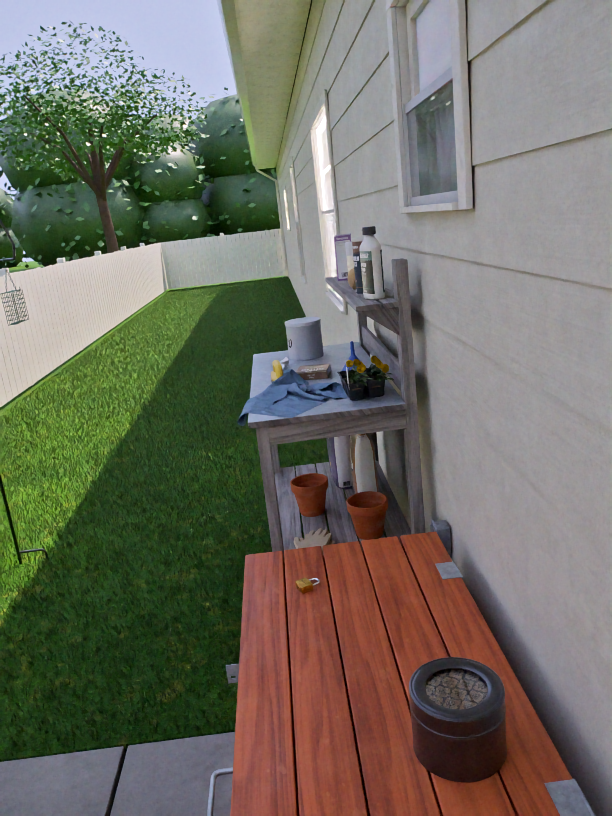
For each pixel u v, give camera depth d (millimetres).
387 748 1190
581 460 1064
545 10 1005
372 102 2504
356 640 1498
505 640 1610
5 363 6649
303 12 4360
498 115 1238
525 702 1259
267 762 1190
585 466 1052
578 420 1062
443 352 1881
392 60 1981
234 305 12585
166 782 1864
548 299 1120
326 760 1179
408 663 1404
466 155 1410
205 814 1748
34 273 7772
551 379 1136
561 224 1030
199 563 3013
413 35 1908
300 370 2594
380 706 1292
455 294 1681
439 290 1837
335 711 1292
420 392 2267
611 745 1077
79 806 1818
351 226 3533
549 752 1142
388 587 1692
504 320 1342
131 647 2467
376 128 2468
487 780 1101
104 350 9170
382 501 2537
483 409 1555
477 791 1083
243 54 5223
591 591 1085
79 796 1851
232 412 5375
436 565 1765
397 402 2132
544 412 1197
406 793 1094
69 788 1882
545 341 1147
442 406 1976
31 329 7463
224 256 17335
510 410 1373
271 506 2206
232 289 15676
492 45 1237
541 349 1168
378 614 1585
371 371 2331
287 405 2239
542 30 1022
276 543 2243
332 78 3567
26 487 4279
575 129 944
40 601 2857
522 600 1443
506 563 1529
